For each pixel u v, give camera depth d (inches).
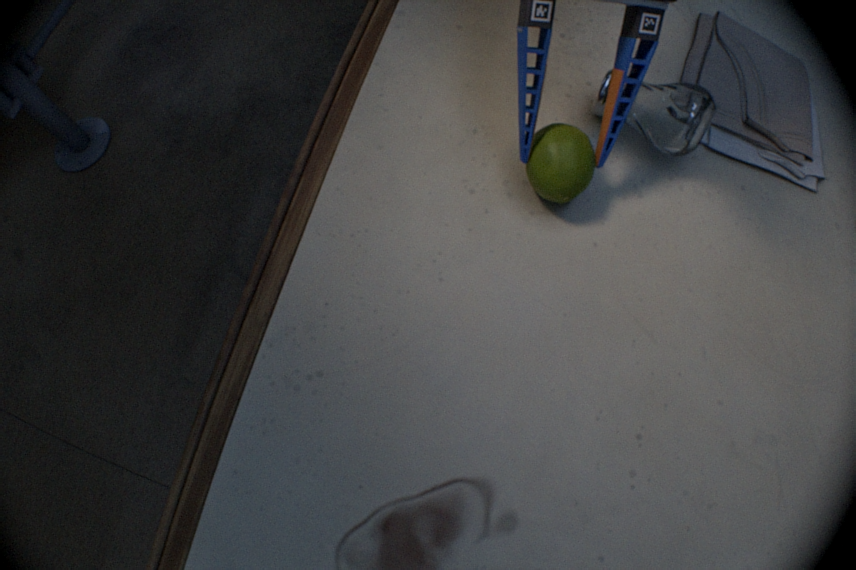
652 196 14.67
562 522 12.05
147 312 44.05
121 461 40.18
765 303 13.67
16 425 40.91
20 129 50.59
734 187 14.79
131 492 39.44
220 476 12.42
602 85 14.08
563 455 12.54
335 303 13.74
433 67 16.08
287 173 48.04
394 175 14.89
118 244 46.05
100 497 39.25
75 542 38.03
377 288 13.86
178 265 45.35
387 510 12.18
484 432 12.72
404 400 12.97
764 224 14.42
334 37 53.10
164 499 39.32
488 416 12.84
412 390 13.04
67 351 42.99
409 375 13.16
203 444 12.66
